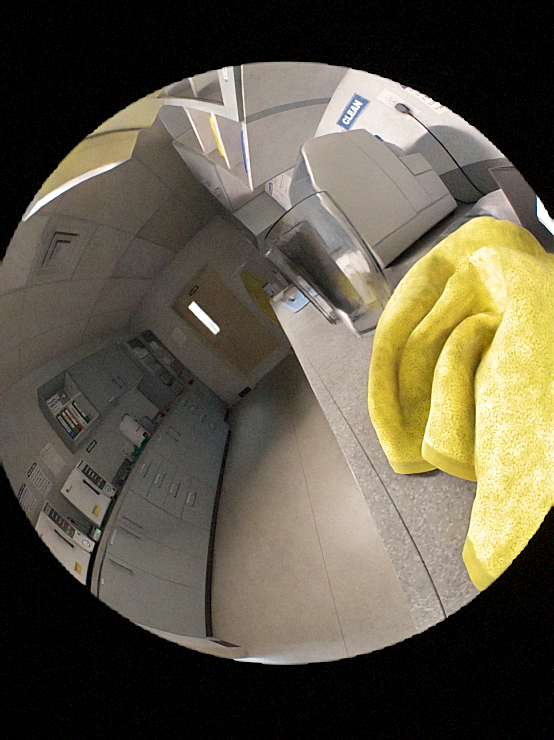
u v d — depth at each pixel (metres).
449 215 0.222
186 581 0.507
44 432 0.560
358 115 0.145
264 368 3.315
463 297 0.057
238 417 2.819
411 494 0.054
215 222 2.288
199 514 1.155
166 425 1.619
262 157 0.378
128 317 2.537
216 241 2.411
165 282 2.519
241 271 2.593
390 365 0.089
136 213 0.996
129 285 1.904
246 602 0.436
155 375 2.213
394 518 0.051
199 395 2.734
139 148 0.329
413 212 0.209
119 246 1.164
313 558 0.616
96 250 0.889
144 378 2.178
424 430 0.068
